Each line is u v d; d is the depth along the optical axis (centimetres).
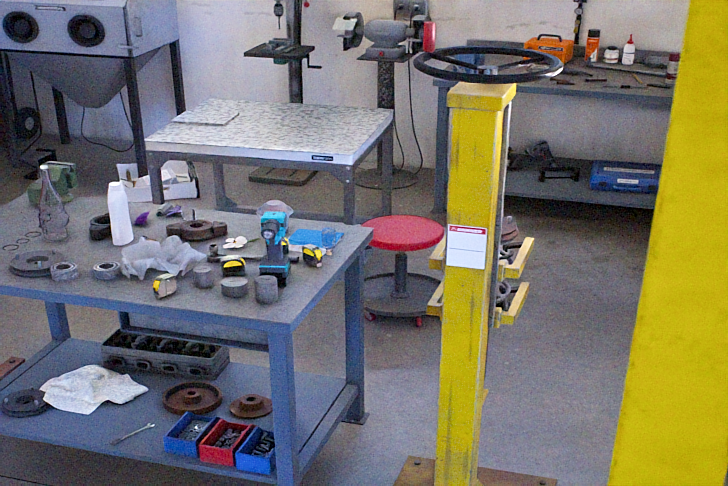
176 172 604.1
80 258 302.0
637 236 520.3
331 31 589.7
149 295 279.1
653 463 107.1
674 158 89.2
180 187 563.1
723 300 95.0
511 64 229.4
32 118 670.1
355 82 602.5
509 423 360.3
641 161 579.8
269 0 590.0
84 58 568.0
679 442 104.8
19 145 658.9
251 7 595.3
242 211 528.3
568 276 475.0
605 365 398.4
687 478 107.0
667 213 92.0
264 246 310.9
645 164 547.6
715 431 102.9
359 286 330.0
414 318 426.9
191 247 310.0
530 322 432.0
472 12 561.3
